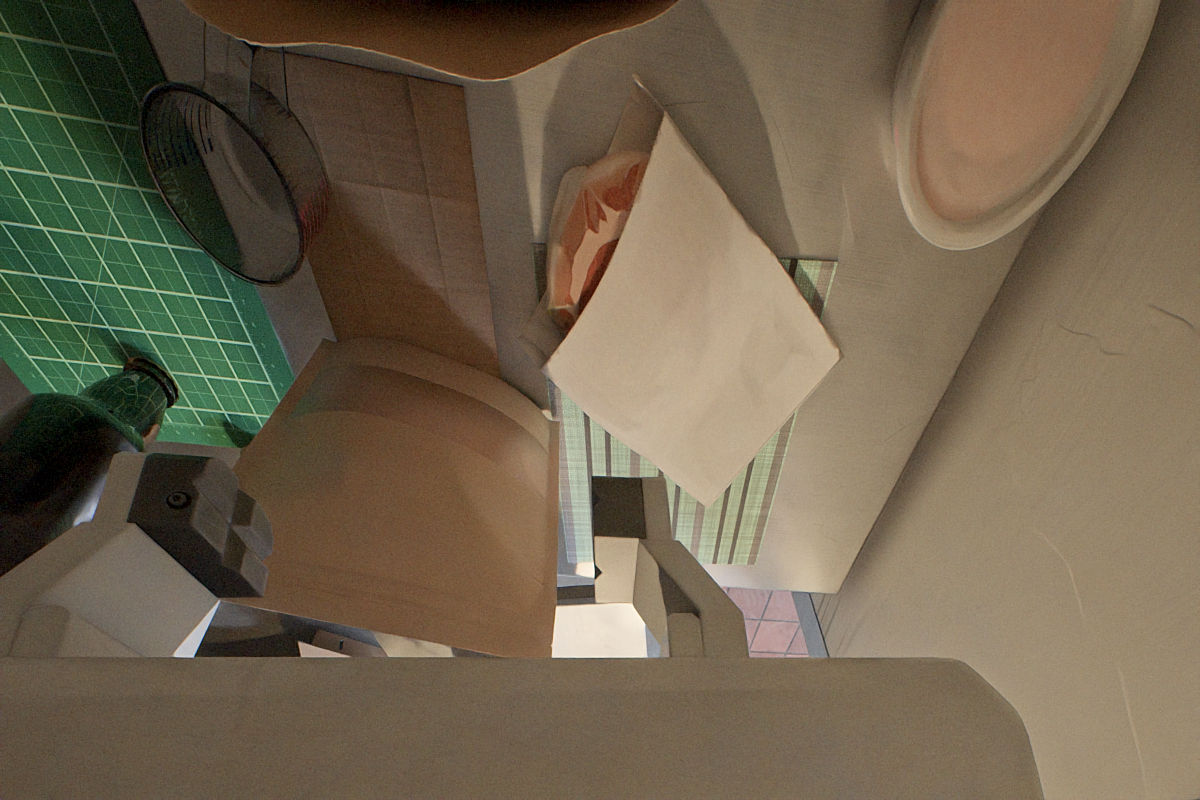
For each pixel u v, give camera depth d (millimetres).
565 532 536
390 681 64
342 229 333
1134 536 303
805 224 346
